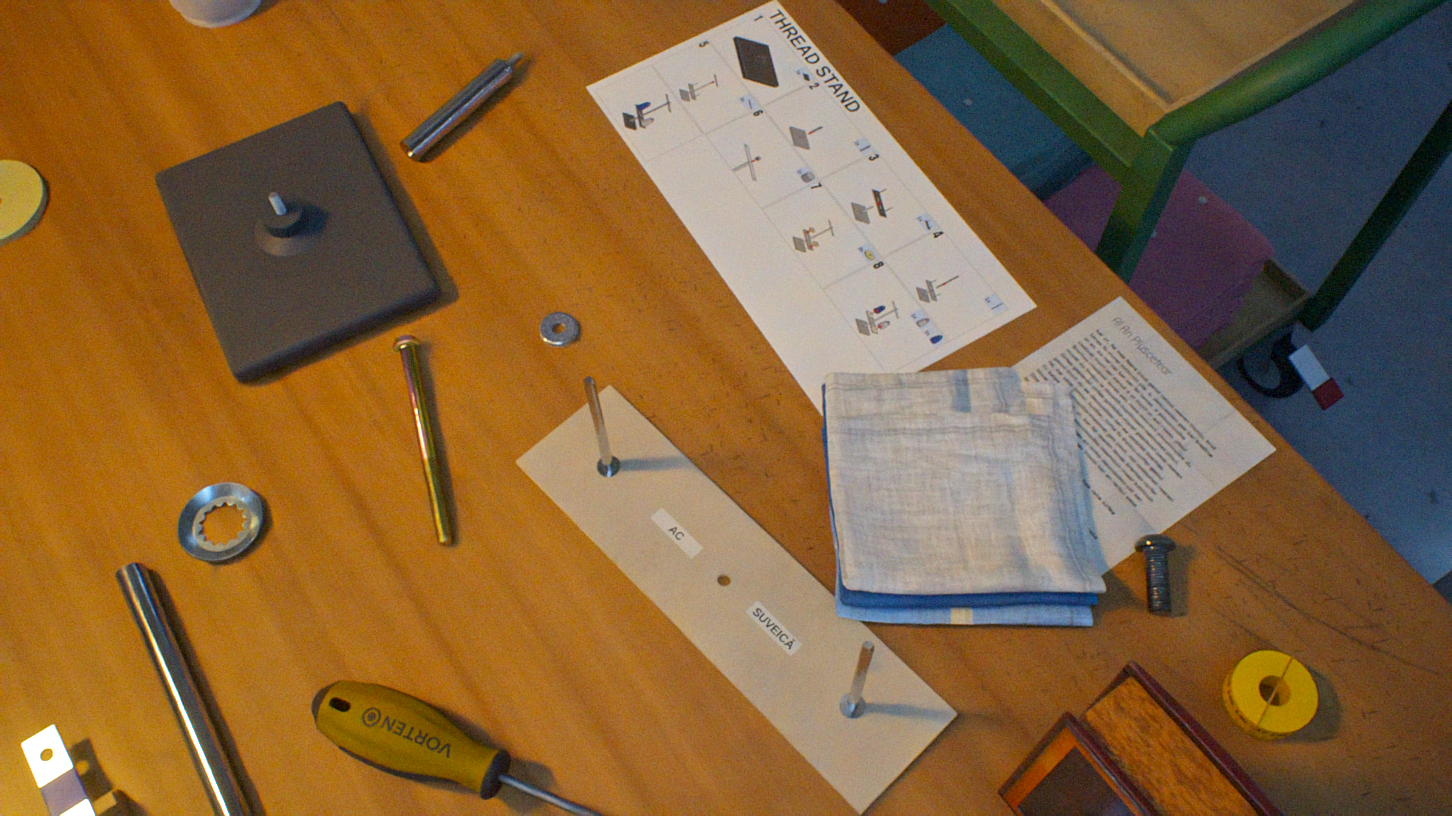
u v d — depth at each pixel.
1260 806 0.482
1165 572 0.670
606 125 0.838
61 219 0.817
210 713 0.665
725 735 0.651
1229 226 1.436
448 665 0.673
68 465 0.735
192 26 0.891
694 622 0.675
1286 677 0.640
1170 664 0.661
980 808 0.631
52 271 0.798
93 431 0.744
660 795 0.638
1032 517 0.686
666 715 0.657
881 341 0.755
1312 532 0.692
